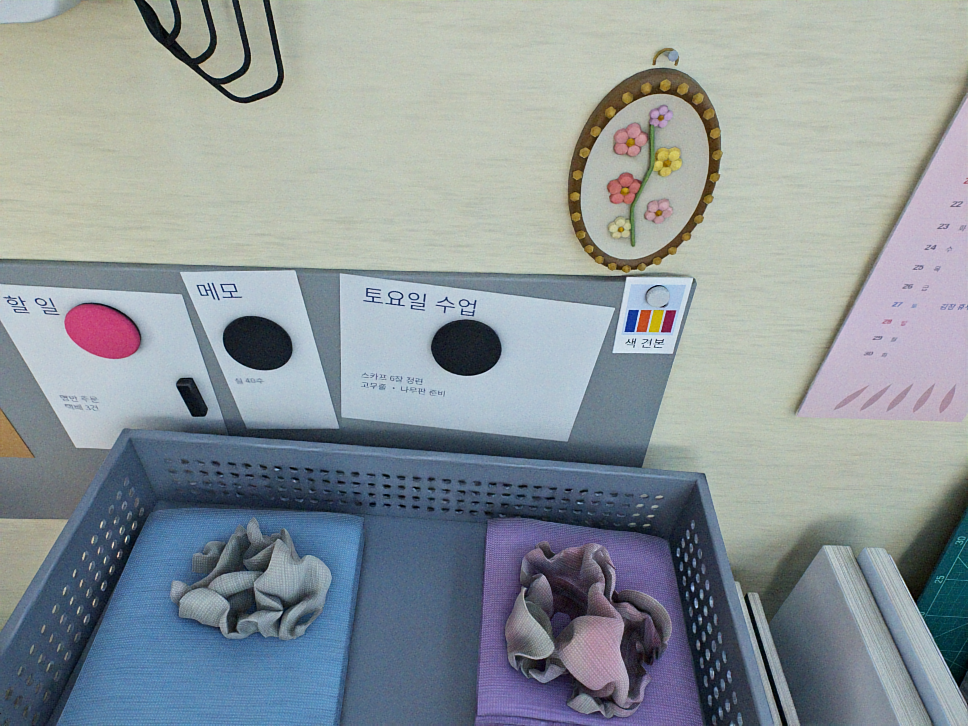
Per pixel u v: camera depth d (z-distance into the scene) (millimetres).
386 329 469
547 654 420
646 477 524
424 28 340
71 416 542
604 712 431
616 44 343
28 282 450
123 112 375
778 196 400
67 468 592
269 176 399
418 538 565
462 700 473
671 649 467
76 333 470
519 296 446
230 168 396
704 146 369
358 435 552
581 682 418
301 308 458
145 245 436
